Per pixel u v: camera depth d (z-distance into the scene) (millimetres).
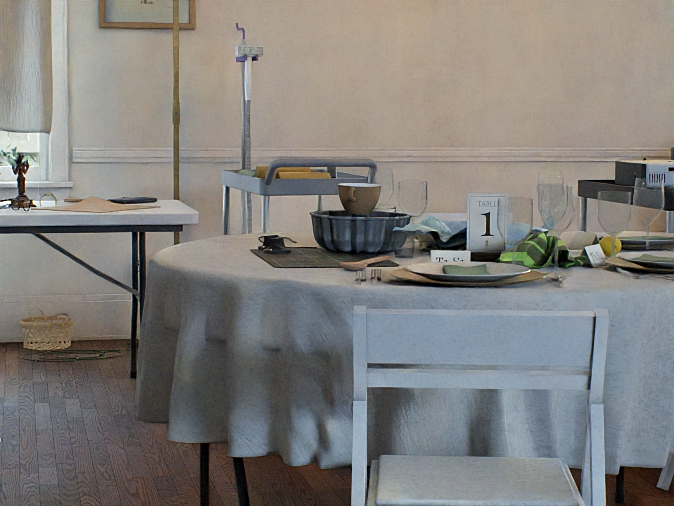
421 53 7371
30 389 5896
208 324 3253
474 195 3586
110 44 7044
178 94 6765
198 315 3266
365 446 2678
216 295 3222
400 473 2785
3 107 6553
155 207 5694
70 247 7098
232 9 7151
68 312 7113
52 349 6865
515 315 2544
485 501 2596
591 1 7533
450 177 7465
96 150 7065
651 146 7679
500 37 7449
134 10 7040
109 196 7113
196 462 4709
